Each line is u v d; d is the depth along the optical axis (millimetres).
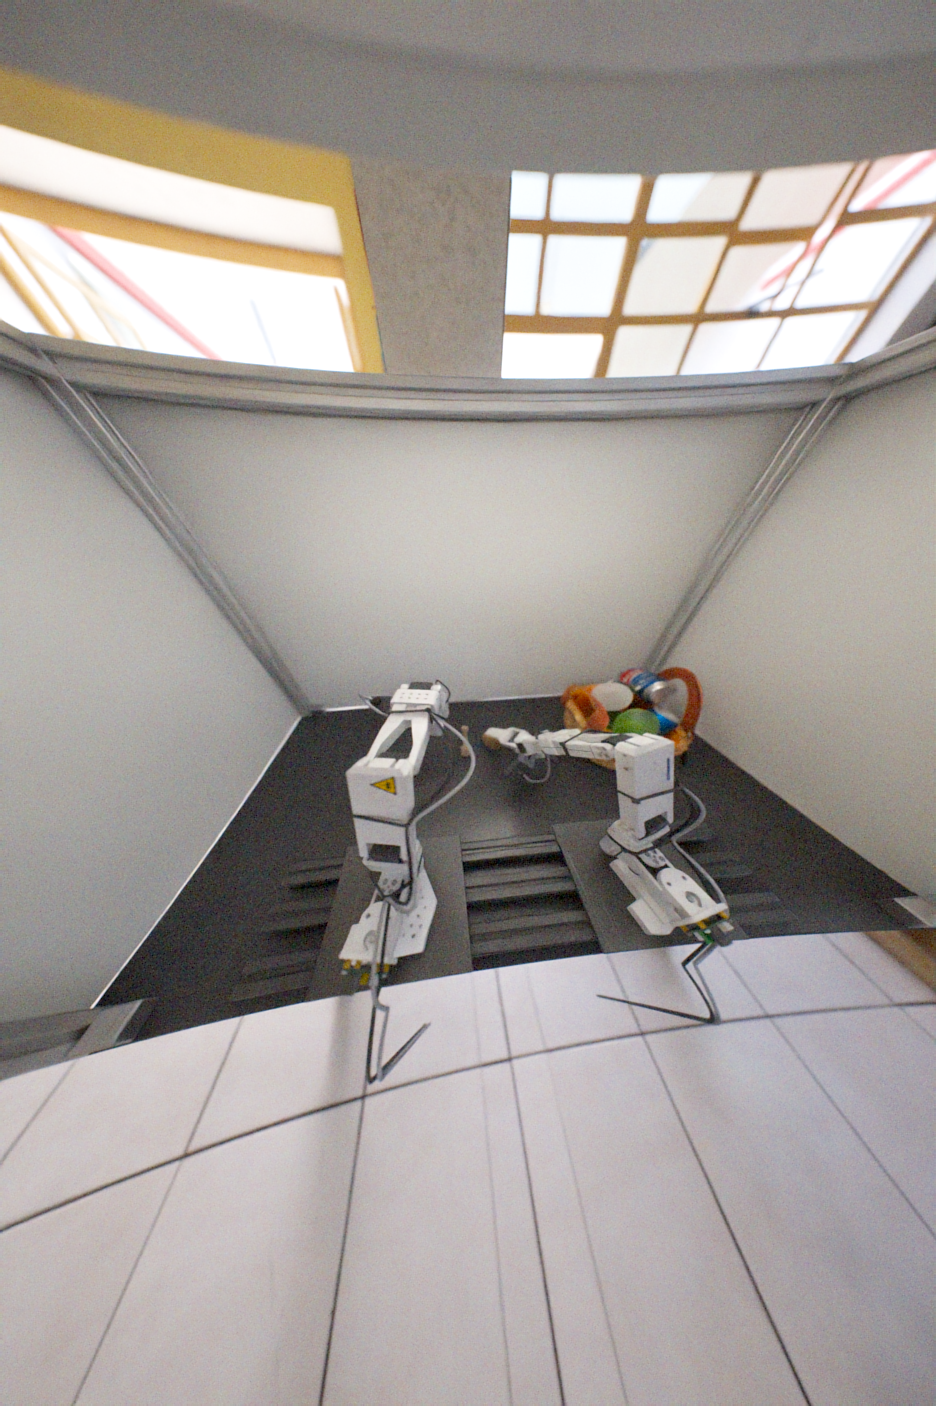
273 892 389
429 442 402
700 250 3845
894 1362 539
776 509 479
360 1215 585
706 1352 531
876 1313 556
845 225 1153
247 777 528
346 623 582
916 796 375
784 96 156
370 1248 569
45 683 291
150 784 368
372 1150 623
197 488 415
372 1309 543
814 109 162
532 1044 709
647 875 325
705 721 632
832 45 150
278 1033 733
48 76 153
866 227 2518
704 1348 532
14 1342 557
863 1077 700
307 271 1056
